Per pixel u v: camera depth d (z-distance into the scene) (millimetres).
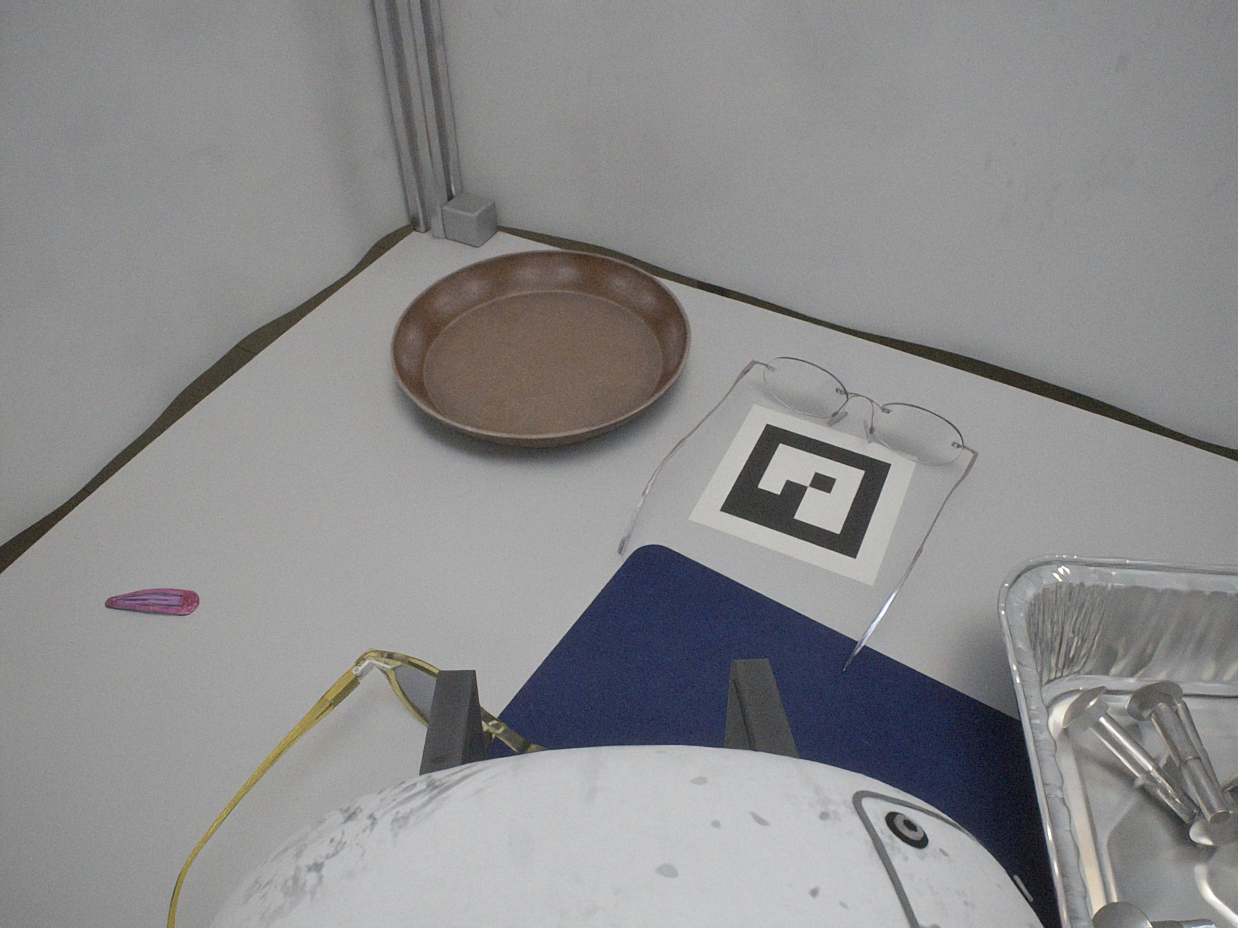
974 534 440
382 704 373
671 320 532
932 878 59
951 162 461
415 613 406
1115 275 459
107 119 408
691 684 377
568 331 546
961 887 59
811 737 359
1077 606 353
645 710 368
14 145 364
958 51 420
